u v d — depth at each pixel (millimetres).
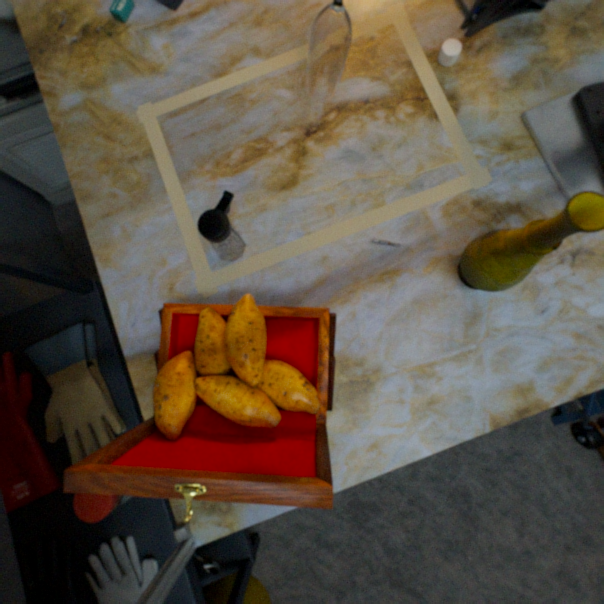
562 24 579
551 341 512
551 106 550
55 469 734
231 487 267
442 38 587
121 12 608
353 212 554
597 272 522
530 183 546
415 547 1160
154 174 582
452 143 561
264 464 326
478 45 582
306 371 450
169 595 689
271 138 579
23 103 985
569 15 580
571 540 1139
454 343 519
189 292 551
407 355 520
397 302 532
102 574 679
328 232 552
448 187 551
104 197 581
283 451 359
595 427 1129
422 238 543
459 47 561
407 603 1139
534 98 564
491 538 1151
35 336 776
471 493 1173
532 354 511
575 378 503
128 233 570
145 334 546
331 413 515
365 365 521
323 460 310
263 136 581
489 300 525
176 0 622
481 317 522
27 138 1066
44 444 742
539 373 507
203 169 578
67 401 694
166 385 389
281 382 402
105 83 611
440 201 549
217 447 363
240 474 277
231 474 276
